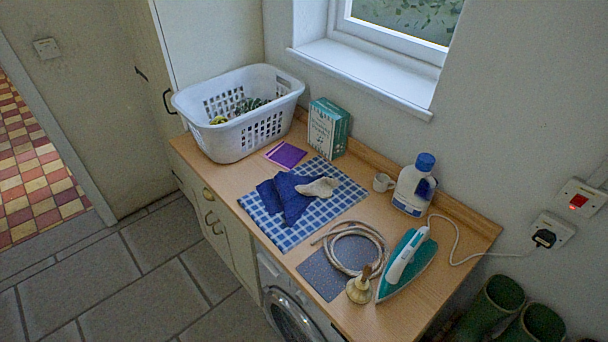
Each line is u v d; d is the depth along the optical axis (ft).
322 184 4.136
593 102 2.401
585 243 2.885
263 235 3.651
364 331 2.871
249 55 5.238
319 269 3.322
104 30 5.322
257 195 4.086
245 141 4.443
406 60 4.240
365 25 4.584
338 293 3.129
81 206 7.835
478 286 4.095
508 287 3.697
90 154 6.242
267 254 3.868
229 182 4.293
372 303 3.061
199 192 5.217
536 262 3.333
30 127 10.354
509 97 2.828
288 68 5.119
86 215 7.625
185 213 7.657
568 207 2.778
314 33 4.949
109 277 6.431
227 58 4.991
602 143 2.469
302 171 4.437
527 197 3.102
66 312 5.913
